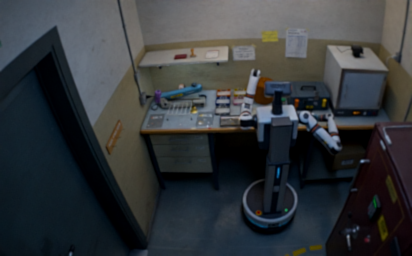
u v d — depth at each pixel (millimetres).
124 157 2204
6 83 926
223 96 2786
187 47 2651
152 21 2497
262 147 2096
